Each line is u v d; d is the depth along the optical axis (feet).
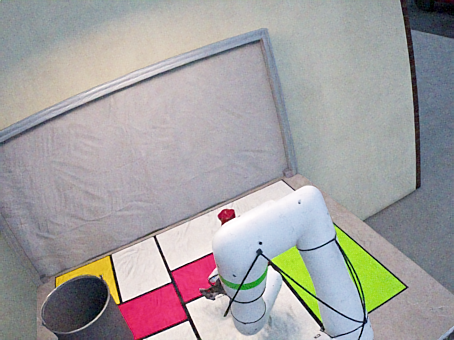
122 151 5.975
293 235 2.859
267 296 3.968
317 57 7.223
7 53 5.175
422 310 3.913
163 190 6.451
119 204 6.276
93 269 6.184
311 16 6.839
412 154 9.268
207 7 6.114
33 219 5.810
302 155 7.970
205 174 6.659
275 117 6.659
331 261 3.012
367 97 8.034
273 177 7.145
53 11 5.219
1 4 4.795
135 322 4.961
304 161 8.048
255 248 2.756
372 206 9.387
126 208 6.355
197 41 6.292
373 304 4.239
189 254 5.950
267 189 6.940
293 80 7.230
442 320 3.680
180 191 6.598
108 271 6.050
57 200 5.867
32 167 5.499
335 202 6.116
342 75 7.586
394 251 4.856
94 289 4.727
